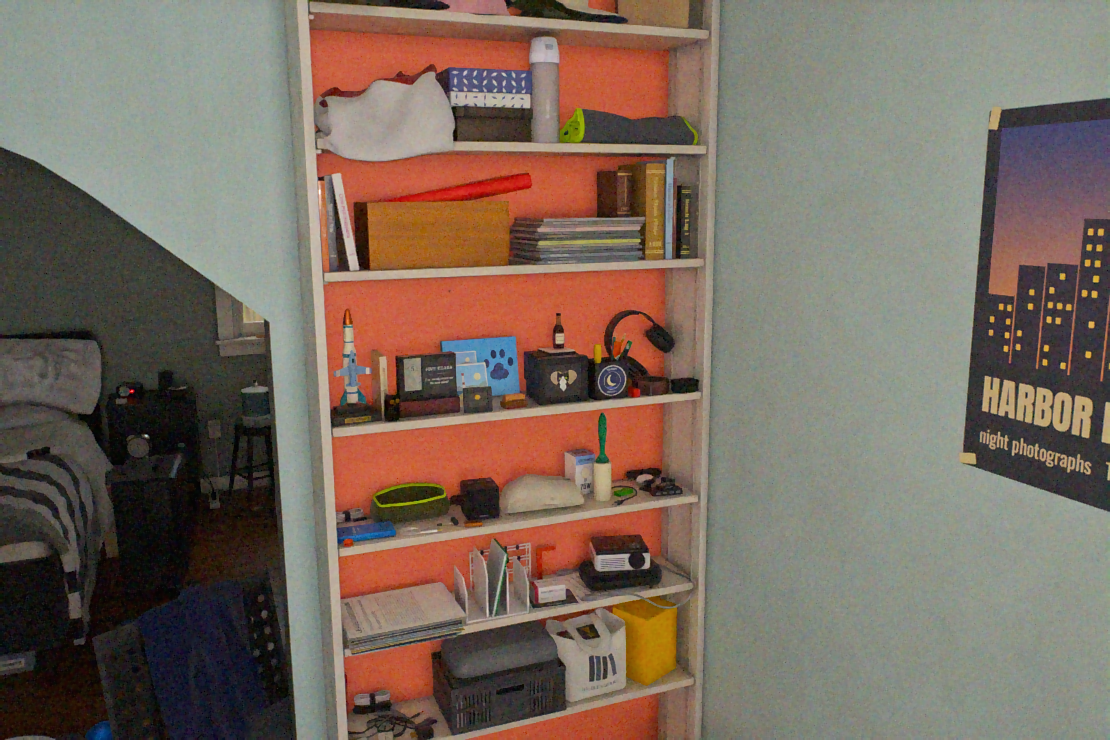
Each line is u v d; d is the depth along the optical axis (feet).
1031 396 4.799
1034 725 4.945
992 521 5.101
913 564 5.698
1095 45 4.320
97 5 6.176
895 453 5.770
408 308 7.338
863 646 6.197
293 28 6.238
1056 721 4.812
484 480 7.466
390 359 7.352
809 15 6.212
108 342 17.180
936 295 5.354
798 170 6.450
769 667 7.270
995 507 5.075
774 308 6.839
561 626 8.269
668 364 8.270
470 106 6.652
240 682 7.939
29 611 10.769
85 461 14.077
